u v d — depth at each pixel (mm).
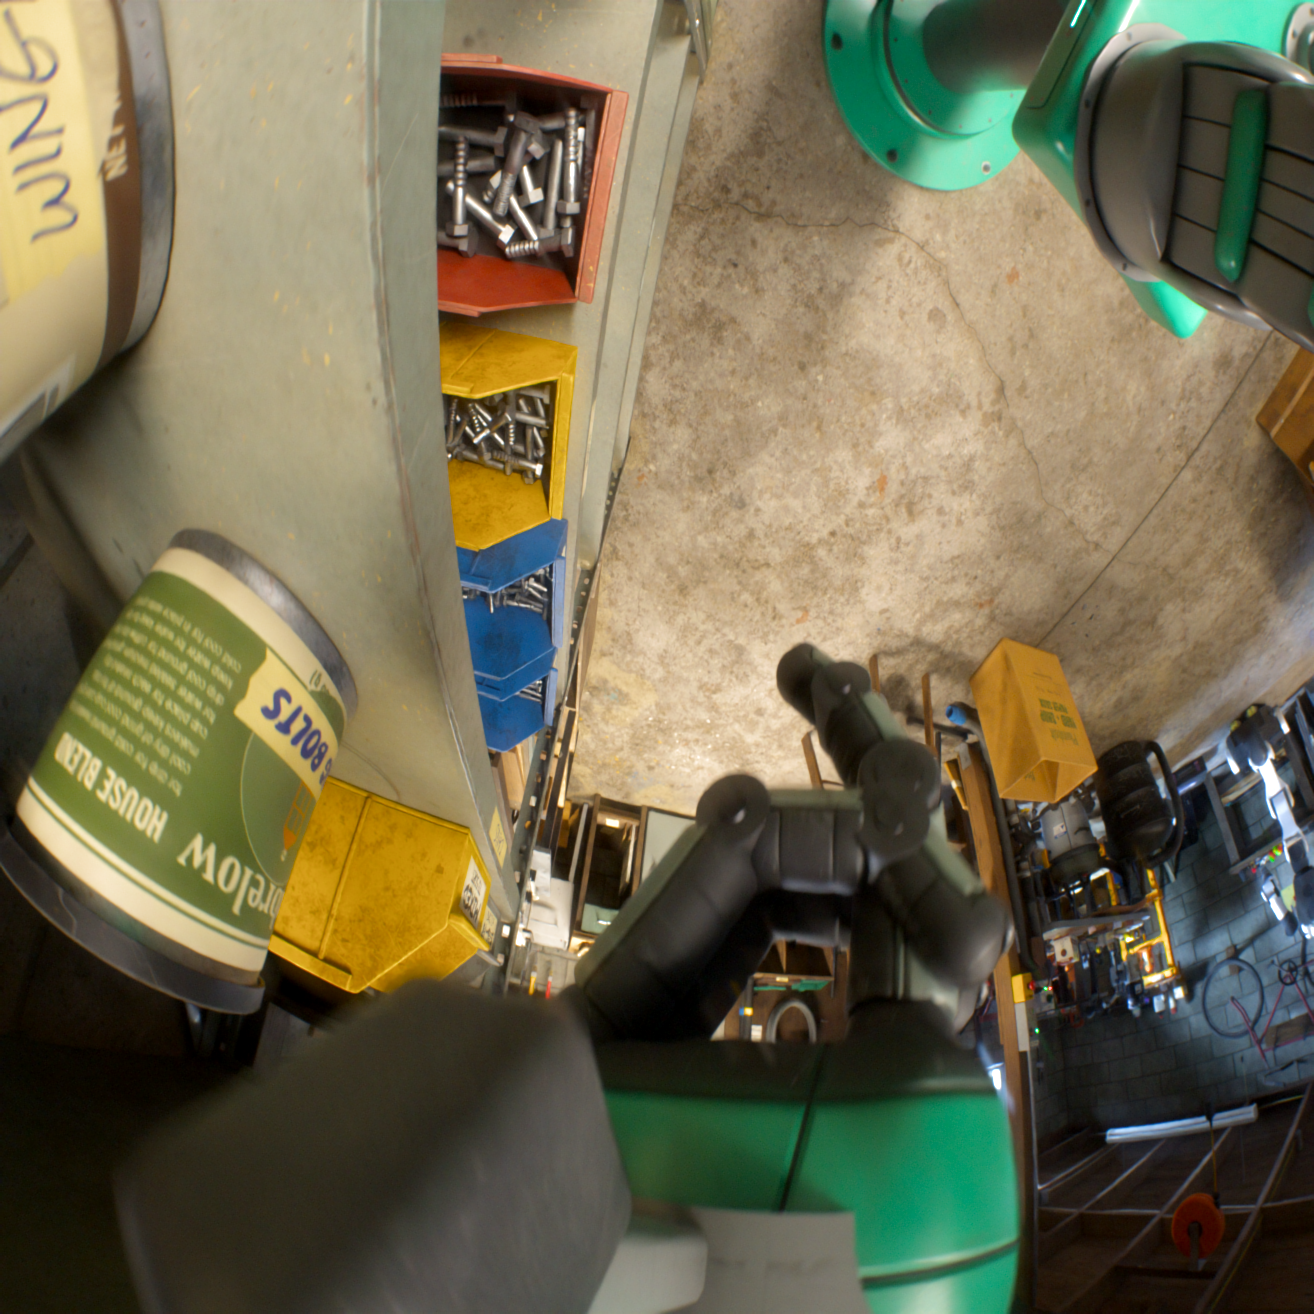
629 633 1928
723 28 577
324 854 271
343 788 300
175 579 116
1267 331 494
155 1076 230
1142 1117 1988
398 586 144
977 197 700
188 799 101
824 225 845
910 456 1217
